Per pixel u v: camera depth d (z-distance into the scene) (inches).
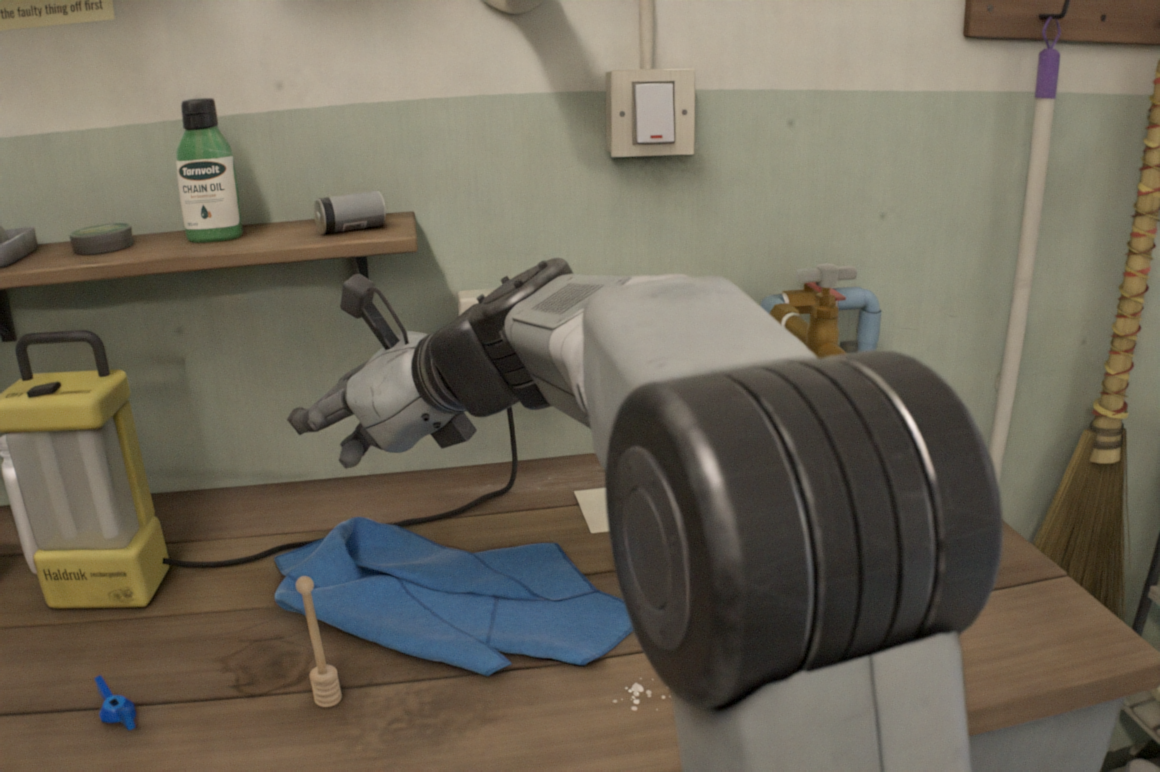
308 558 30.59
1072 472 44.32
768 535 8.62
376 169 34.34
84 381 27.53
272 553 32.43
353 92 33.15
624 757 22.74
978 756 25.22
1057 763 26.21
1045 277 41.53
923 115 37.49
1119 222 41.24
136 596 28.80
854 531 8.92
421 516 35.12
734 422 9.22
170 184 33.05
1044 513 46.92
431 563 30.73
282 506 35.98
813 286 36.92
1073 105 38.58
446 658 26.21
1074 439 45.48
